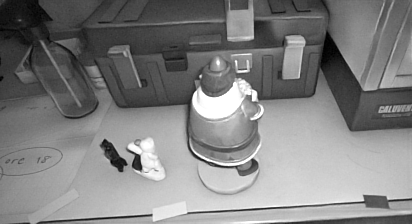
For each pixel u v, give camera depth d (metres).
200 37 0.411
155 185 0.386
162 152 0.430
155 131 0.465
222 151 0.311
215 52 0.439
